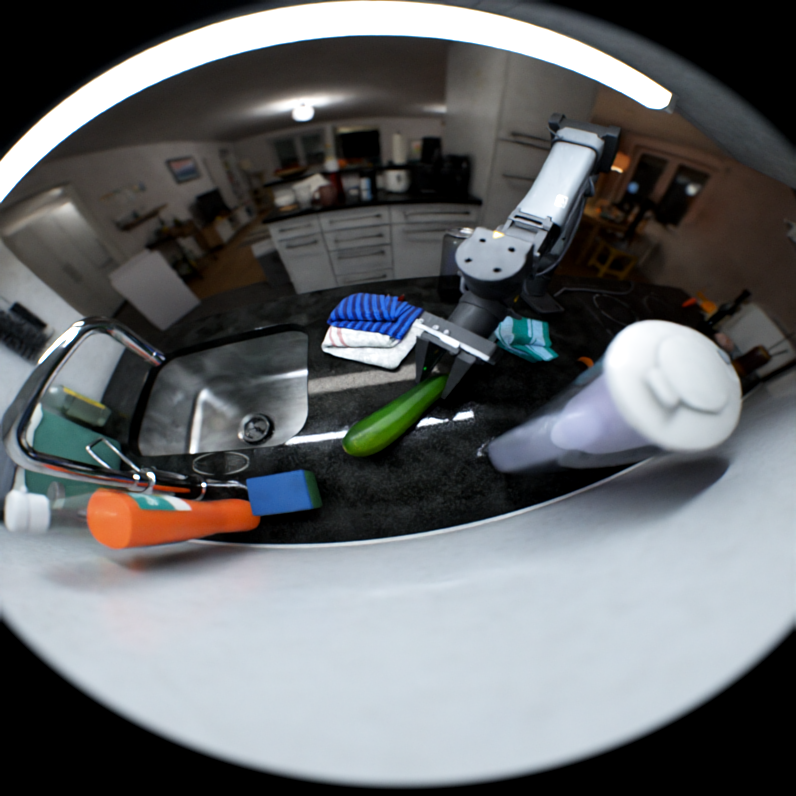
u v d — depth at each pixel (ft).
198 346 1.485
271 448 1.047
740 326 1.421
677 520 0.245
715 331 1.558
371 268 4.909
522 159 2.525
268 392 1.974
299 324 1.496
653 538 0.236
